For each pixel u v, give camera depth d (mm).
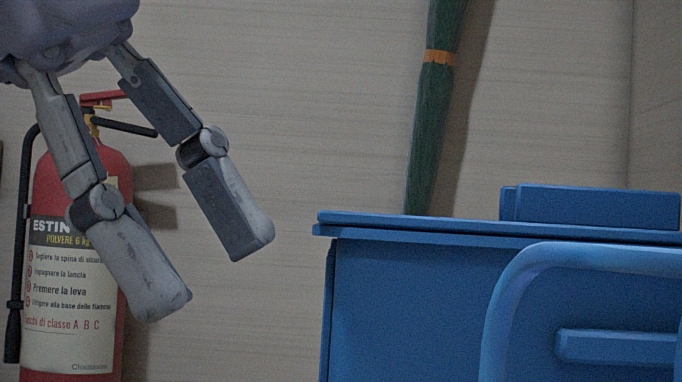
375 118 1744
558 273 417
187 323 1719
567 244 226
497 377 254
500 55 1752
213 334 1718
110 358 1582
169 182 1736
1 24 333
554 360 415
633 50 1739
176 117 375
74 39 344
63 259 1553
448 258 418
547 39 1754
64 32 340
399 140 1741
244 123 1743
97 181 334
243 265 1726
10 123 1742
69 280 1551
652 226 584
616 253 208
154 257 336
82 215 333
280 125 1743
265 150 1740
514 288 249
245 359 1715
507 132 1743
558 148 1741
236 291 1723
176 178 1736
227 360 1715
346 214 411
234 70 1749
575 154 1740
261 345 1717
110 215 331
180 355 1715
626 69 1751
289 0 1758
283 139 1741
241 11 1756
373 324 416
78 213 334
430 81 1667
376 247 418
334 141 1741
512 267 247
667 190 1509
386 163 1739
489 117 1744
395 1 1758
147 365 1714
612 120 1745
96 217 331
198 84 1747
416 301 416
